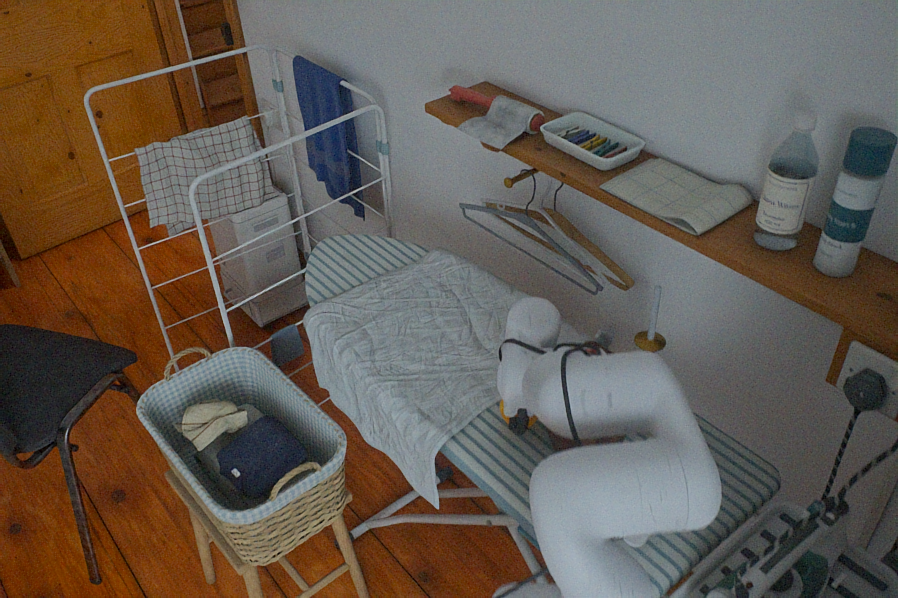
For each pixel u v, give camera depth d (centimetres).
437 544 220.3
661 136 143.7
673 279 156.4
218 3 444.8
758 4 118.6
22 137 316.3
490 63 172.5
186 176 237.0
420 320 161.7
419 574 213.2
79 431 259.2
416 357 153.0
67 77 317.8
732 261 120.7
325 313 163.1
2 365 214.6
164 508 233.6
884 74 108.6
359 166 223.7
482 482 130.0
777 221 118.1
